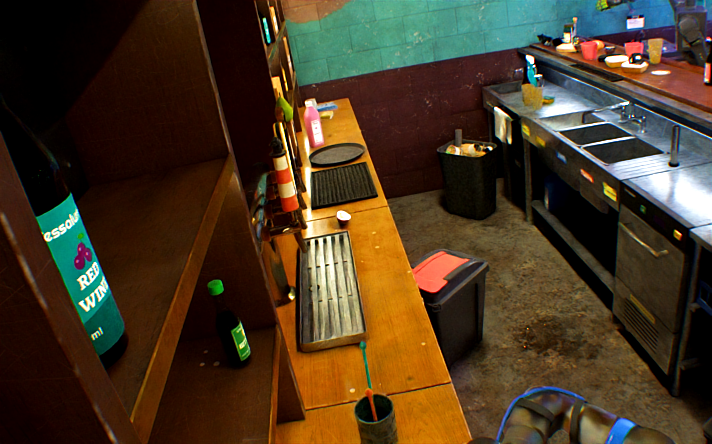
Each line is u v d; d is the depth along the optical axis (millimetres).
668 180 2135
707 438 544
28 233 277
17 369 296
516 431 761
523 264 3200
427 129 4193
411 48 3924
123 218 734
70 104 849
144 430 373
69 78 831
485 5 3827
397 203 4307
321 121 3441
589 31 3953
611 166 2359
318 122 2922
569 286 2914
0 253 265
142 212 742
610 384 2219
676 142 2191
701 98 2203
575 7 3870
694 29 2806
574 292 2856
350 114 3473
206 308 1031
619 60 2882
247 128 1946
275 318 1052
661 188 2084
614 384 2213
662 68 2750
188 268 561
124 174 907
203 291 1015
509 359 2495
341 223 2018
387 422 1019
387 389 1215
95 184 910
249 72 1863
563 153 2776
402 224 3962
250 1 1764
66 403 309
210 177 825
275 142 1236
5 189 262
